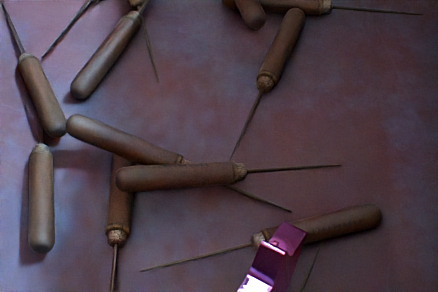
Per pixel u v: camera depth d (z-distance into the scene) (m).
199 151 0.817
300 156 0.817
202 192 0.787
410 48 0.914
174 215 0.771
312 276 0.735
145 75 0.878
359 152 0.823
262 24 0.850
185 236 0.757
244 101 0.859
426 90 0.876
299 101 0.862
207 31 0.921
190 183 0.749
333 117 0.850
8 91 0.858
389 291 0.729
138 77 0.875
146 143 0.772
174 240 0.754
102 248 0.747
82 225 0.761
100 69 0.854
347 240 0.759
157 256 0.743
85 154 0.811
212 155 0.815
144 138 0.825
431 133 0.840
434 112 0.858
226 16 0.937
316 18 0.939
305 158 0.816
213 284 0.728
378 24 0.936
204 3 0.949
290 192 0.790
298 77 0.882
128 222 0.745
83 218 0.765
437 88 0.879
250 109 0.853
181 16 0.934
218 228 0.763
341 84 0.878
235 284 0.728
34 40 0.904
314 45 0.913
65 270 0.732
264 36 0.919
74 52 0.895
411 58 0.905
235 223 0.767
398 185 0.799
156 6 0.943
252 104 0.857
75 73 0.876
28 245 0.746
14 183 0.787
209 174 0.753
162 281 0.728
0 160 0.803
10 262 0.735
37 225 0.724
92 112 0.844
